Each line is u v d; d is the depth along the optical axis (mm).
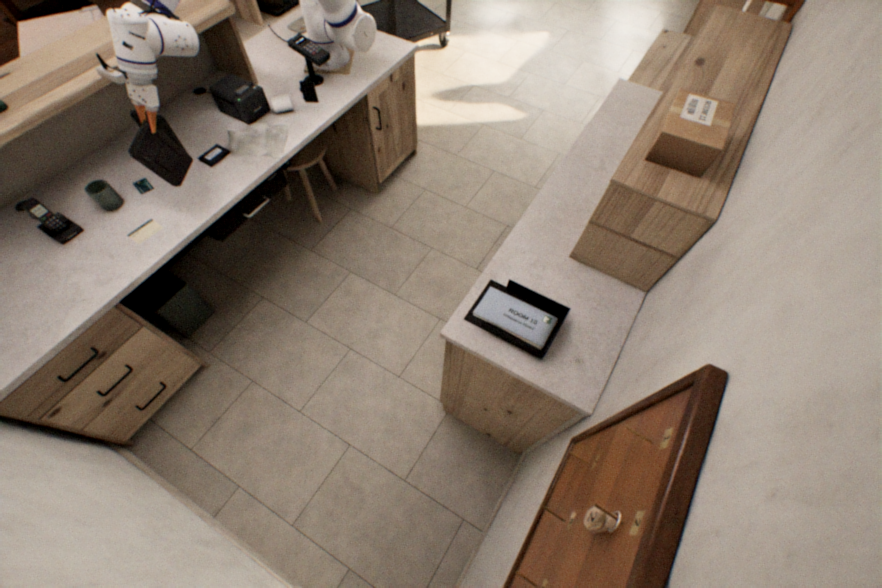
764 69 1237
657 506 440
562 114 3061
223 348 2100
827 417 328
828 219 491
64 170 1680
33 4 3767
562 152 2855
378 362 2071
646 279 1202
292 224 2510
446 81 3249
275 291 2272
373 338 2136
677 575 396
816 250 479
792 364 406
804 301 446
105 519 1160
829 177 547
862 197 449
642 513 478
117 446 1804
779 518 319
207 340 2121
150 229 1531
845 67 711
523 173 2749
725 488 400
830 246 456
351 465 1828
